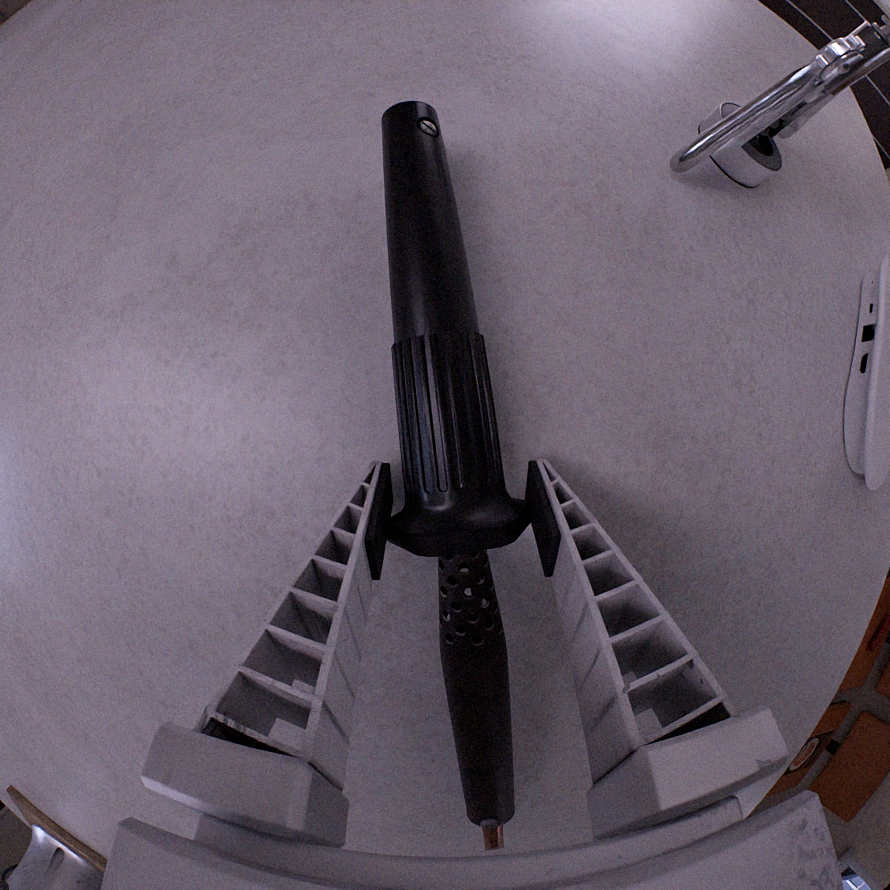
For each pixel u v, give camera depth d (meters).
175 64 0.105
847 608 0.142
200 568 0.120
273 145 0.114
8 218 0.102
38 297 0.108
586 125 0.120
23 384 0.110
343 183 0.116
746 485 0.130
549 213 0.121
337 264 0.118
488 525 0.089
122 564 0.117
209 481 0.119
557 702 0.130
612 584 0.076
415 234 0.090
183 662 0.120
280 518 0.121
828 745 0.754
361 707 0.125
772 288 0.128
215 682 0.122
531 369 0.123
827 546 0.137
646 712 0.133
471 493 0.092
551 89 0.118
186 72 0.107
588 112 0.120
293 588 0.068
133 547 0.117
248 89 0.111
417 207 0.090
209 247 0.115
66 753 0.117
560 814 0.135
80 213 0.108
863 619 0.146
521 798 0.132
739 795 0.147
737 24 0.121
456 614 0.100
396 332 0.097
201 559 0.119
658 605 0.061
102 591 0.117
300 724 0.057
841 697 0.870
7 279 0.105
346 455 0.121
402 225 0.091
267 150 0.114
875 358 0.109
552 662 0.128
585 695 0.059
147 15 0.097
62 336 0.111
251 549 0.120
